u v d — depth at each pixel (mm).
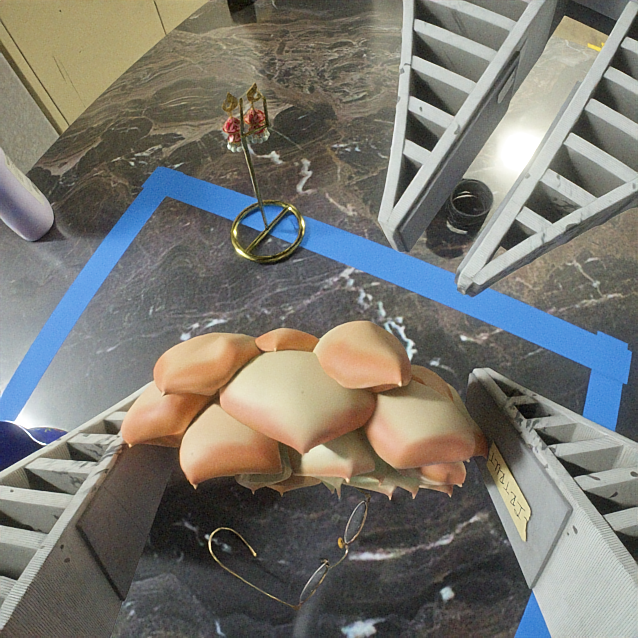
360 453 58
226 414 59
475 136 73
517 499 63
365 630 284
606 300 389
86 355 404
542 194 66
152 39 993
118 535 60
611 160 57
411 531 316
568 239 74
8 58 673
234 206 471
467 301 401
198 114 551
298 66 585
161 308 421
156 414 59
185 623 293
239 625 291
